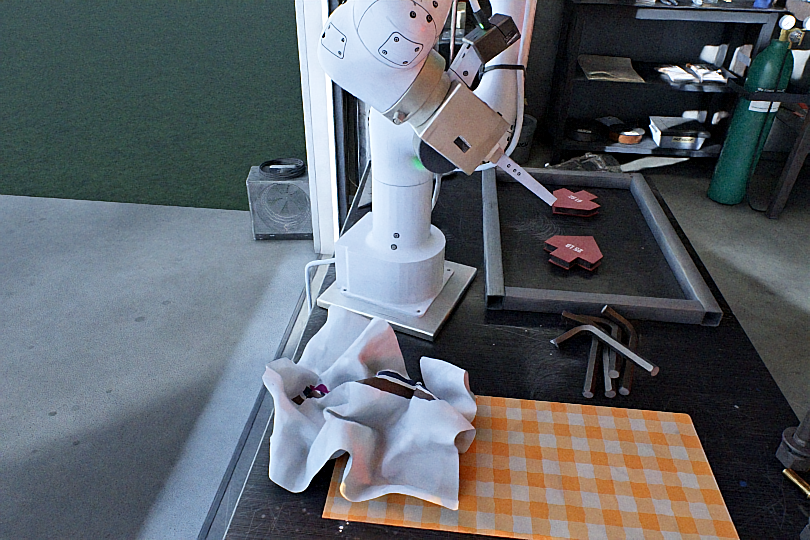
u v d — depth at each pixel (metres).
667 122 3.300
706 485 0.579
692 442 0.624
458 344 0.752
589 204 1.058
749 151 2.850
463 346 0.749
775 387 0.698
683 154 3.233
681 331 0.784
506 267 0.908
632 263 0.925
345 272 0.808
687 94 3.537
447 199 1.102
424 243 0.777
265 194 2.568
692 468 0.596
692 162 3.499
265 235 2.608
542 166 3.405
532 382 0.697
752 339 2.116
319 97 2.156
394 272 0.760
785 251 2.644
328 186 2.360
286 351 2.013
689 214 2.931
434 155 0.575
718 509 0.557
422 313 0.776
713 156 3.222
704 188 3.193
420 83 0.520
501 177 1.167
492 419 0.646
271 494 0.562
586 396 0.676
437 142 0.551
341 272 0.811
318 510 0.549
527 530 0.535
